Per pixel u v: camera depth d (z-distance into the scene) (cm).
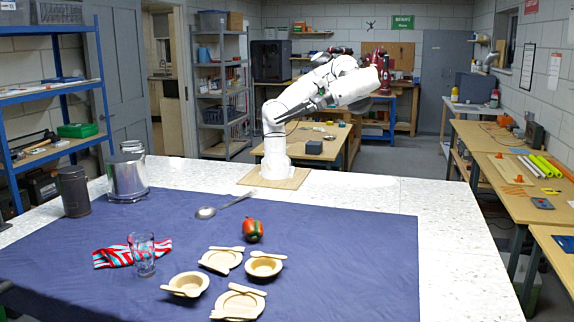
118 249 125.6
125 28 331.3
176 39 452.5
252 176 194.7
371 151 553.6
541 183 216.7
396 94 678.3
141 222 146.6
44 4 219.4
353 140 536.7
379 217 150.0
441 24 622.4
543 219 171.1
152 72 793.2
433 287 105.9
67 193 144.9
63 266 115.6
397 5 632.5
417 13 627.6
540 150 285.9
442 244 128.9
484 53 515.5
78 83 253.4
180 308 98.2
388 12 639.9
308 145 276.4
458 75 487.5
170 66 782.8
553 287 235.5
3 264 114.8
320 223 145.8
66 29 229.3
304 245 130.0
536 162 246.8
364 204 162.5
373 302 100.3
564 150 253.0
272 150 186.3
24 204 235.4
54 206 160.3
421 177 446.5
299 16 682.4
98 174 329.7
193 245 129.3
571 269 130.4
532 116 316.9
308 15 677.6
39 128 264.5
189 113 478.0
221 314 93.5
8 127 239.1
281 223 146.0
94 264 116.8
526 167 245.8
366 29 658.5
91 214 152.9
